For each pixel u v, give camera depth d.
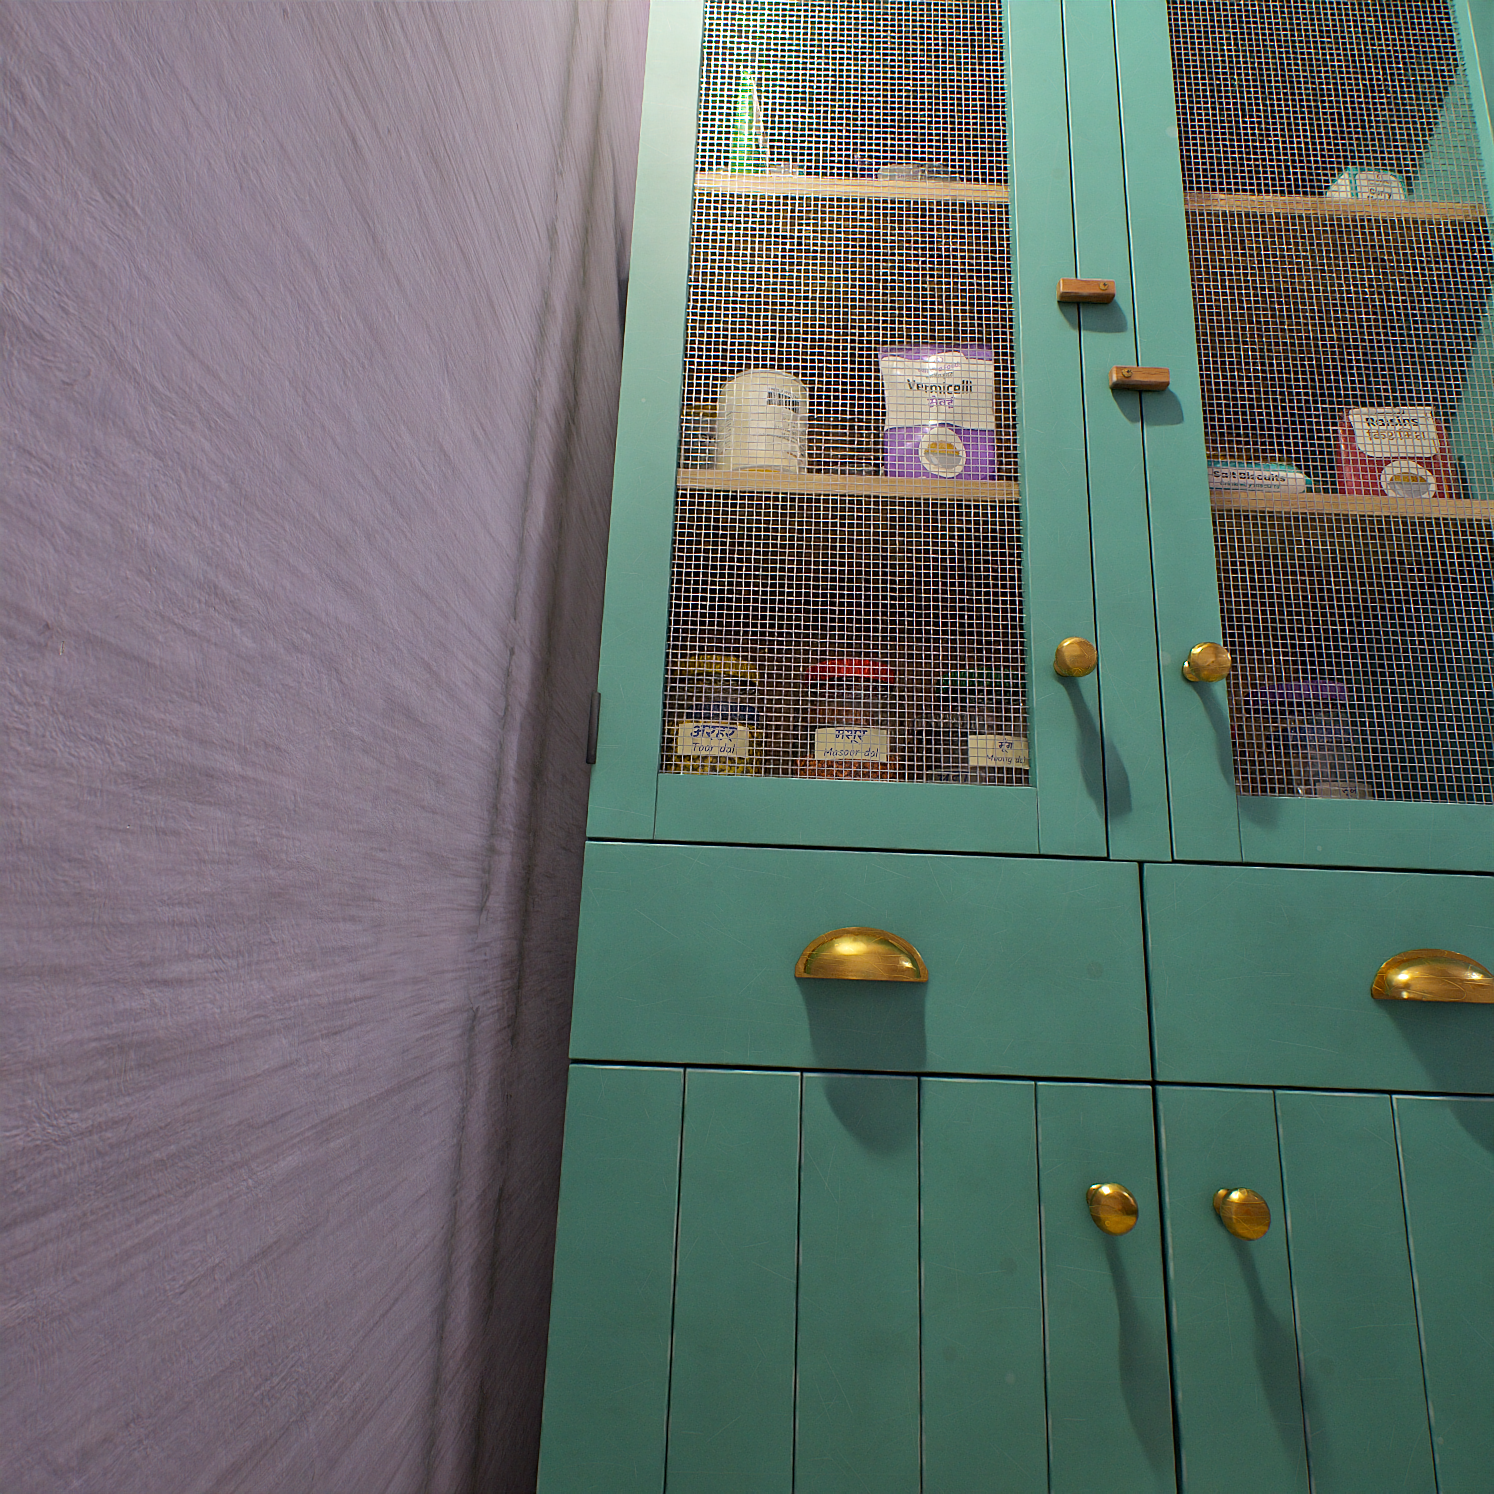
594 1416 0.578
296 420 0.337
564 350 0.791
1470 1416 0.583
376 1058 0.435
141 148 0.248
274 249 0.318
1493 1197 0.613
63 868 0.229
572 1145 0.615
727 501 0.739
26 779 0.216
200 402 0.278
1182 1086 0.629
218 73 0.281
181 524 0.271
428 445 0.474
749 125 0.865
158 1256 0.273
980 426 0.837
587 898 0.653
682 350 0.757
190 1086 0.286
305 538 0.347
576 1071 0.626
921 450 0.750
